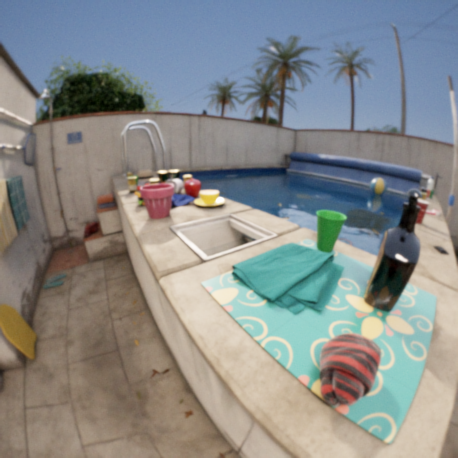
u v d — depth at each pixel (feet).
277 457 0.621
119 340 3.559
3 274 2.597
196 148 9.944
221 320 0.981
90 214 7.733
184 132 9.253
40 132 5.222
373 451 0.263
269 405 0.550
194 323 0.953
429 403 0.330
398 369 0.562
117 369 2.883
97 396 2.221
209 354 0.793
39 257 5.153
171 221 2.390
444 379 0.390
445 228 2.298
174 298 1.133
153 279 2.068
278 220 2.483
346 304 1.036
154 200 2.323
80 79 15.549
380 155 9.421
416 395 0.404
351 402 0.419
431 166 7.014
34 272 4.443
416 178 6.997
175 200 3.046
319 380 0.619
